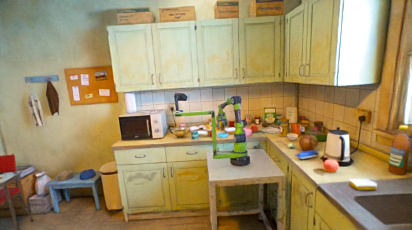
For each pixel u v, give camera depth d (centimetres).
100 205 265.4
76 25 242.2
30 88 255.7
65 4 237.4
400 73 130.3
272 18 215.6
